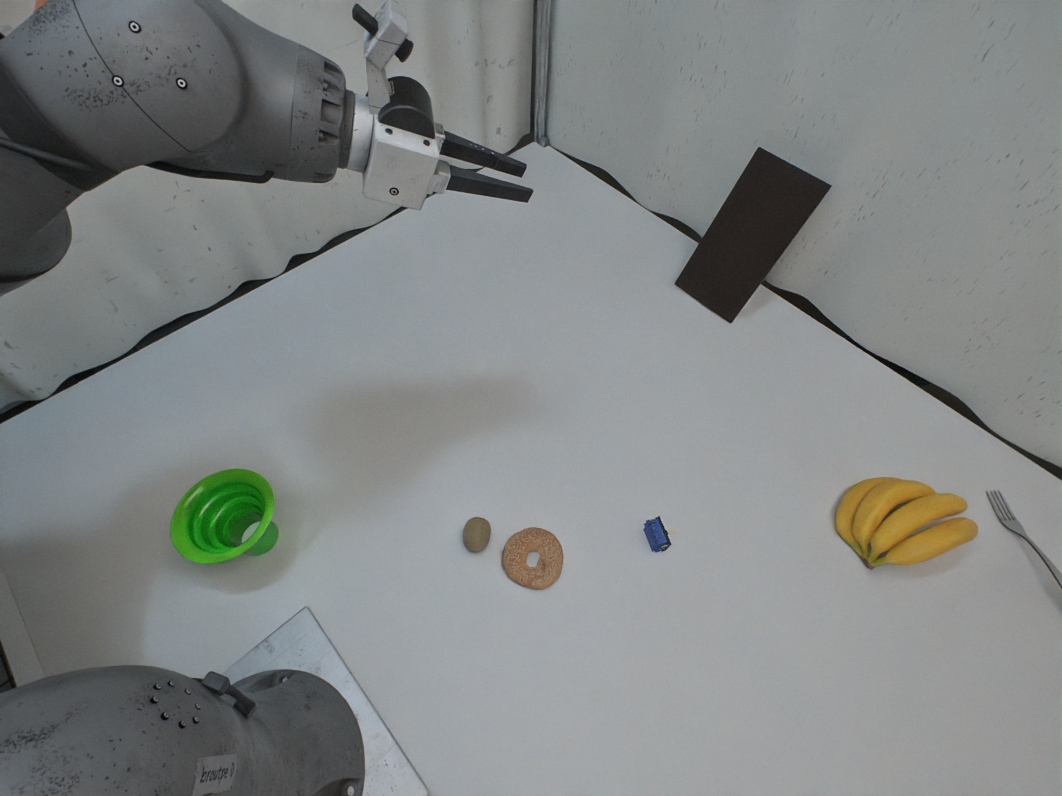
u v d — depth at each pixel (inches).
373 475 32.01
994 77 25.15
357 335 37.73
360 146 16.82
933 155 28.83
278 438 33.19
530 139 79.15
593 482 32.11
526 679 26.36
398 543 29.84
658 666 26.81
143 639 26.91
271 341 37.26
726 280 38.25
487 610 28.05
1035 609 28.74
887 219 32.56
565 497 31.55
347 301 39.42
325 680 25.74
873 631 27.94
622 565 29.48
